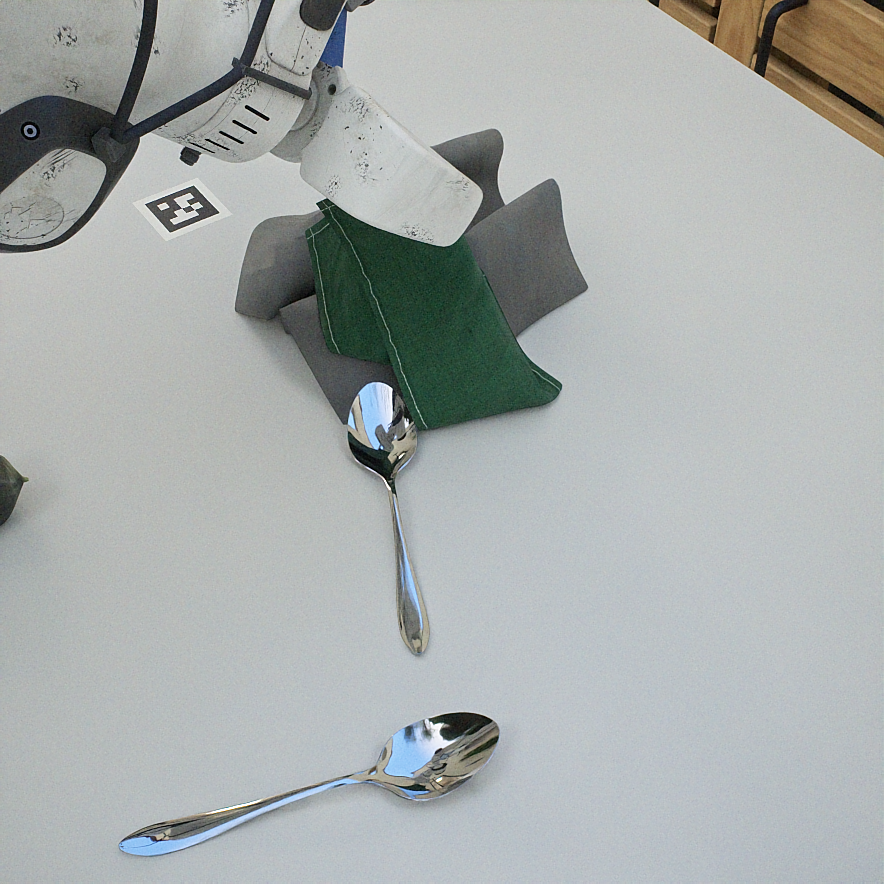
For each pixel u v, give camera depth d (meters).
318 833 0.661
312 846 0.656
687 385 0.883
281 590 0.764
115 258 0.970
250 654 0.733
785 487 0.821
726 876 0.647
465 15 1.214
